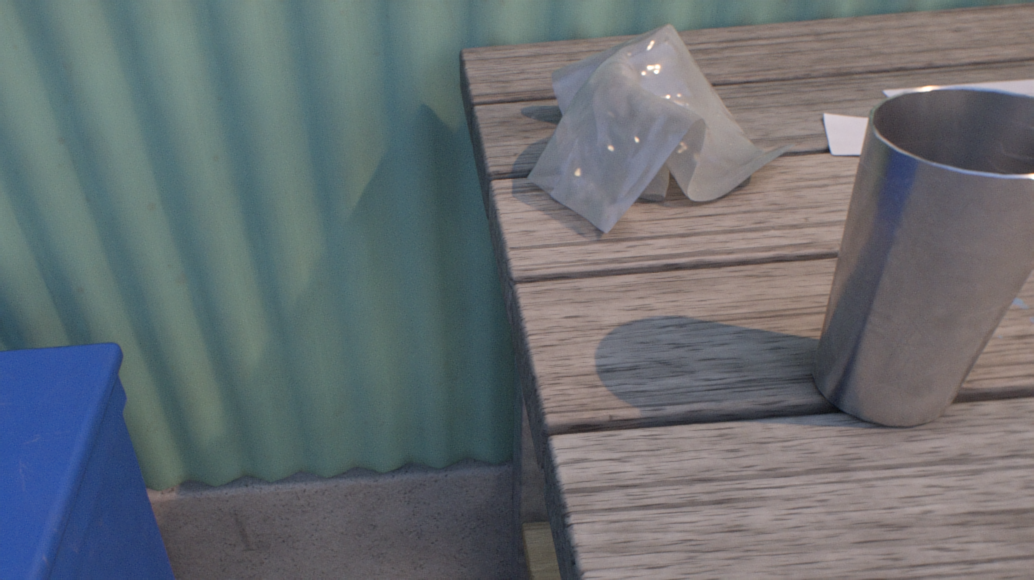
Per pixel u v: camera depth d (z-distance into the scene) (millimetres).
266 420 1071
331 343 1007
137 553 783
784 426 382
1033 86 624
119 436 747
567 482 365
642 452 375
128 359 999
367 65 790
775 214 515
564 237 511
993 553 325
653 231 509
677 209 527
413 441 1123
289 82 798
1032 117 330
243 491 1137
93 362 710
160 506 1145
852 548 331
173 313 955
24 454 632
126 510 757
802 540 335
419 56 774
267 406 1058
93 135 807
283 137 826
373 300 956
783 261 490
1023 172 339
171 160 834
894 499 347
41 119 803
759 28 744
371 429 1089
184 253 913
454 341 1011
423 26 759
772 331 432
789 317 440
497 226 532
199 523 1172
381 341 998
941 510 342
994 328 341
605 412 397
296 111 817
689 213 522
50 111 804
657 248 496
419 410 1080
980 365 404
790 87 649
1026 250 308
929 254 314
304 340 985
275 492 1139
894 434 374
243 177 855
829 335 375
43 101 795
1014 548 326
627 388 407
